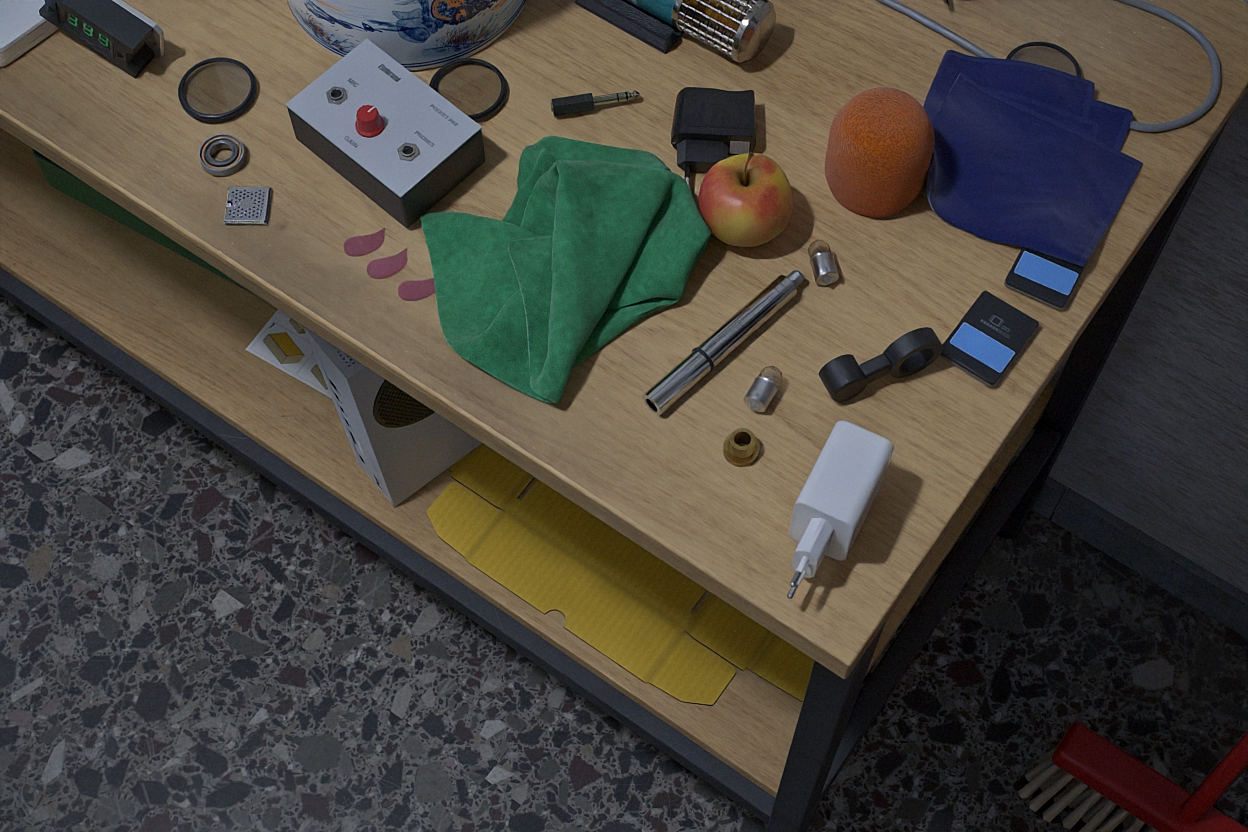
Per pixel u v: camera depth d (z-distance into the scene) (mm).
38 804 1836
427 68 1200
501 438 1071
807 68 1200
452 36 1179
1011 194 1145
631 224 1100
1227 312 1523
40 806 1835
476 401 1083
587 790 1839
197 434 2036
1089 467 1862
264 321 1759
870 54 1205
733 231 1096
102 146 1174
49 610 1936
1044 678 1893
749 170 1099
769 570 1029
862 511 989
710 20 1195
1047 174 1152
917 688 1888
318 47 1211
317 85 1144
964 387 1085
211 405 1715
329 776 1848
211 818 1828
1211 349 1577
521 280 1089
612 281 1092
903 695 1885
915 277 1122
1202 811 1678
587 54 1207
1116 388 1717
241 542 1973
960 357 1086
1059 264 1117
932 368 1091
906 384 1086
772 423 1074
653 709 1572
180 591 1946
